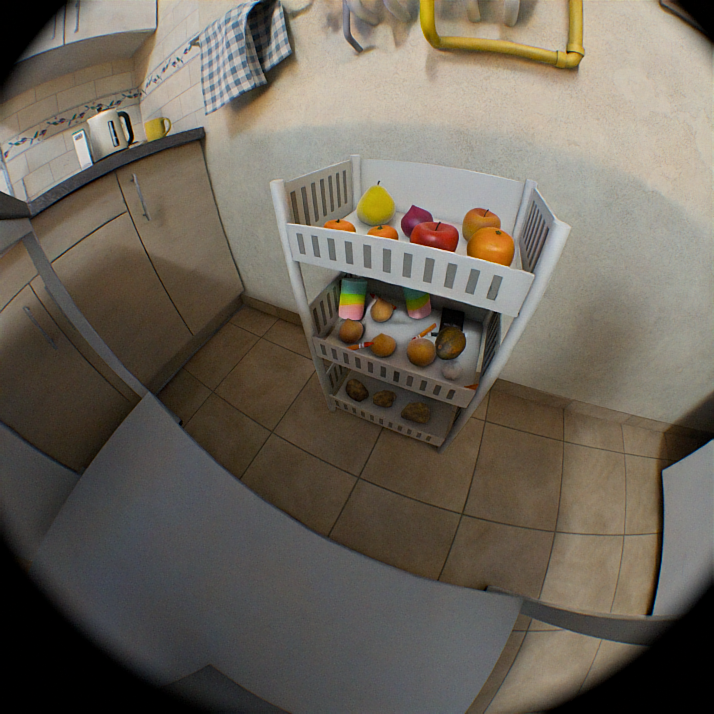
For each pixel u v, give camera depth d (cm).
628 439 61.5
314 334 56.9
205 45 34.5
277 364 98.2
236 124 59.4
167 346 80.5
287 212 37.2
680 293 34.1
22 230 12.8
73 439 40.2
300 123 53.8
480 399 45.4
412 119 44.5
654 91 15.4
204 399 83.8
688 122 13.7
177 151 60.6
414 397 80.2
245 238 92.4
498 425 76.8
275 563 32.3
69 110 31.9
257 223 84.2
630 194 31.8
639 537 31.9
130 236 56.3
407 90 40.3
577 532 43.3
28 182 28.7
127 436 47.3
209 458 48.0
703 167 16.3
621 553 31.1
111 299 54.8
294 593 27.8
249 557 32.3
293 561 33.1
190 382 89.1
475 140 42.3
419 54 33.8
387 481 65.4
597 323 53.1
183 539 31.7
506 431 74.7
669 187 24.9
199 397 84.3
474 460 68.5
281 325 115.0
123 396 62.4
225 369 95.3
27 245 19.0
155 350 75.2
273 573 30.5
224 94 44.4
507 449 69.8
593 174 34.4
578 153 33.6
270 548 34.6
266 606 24.5
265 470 66.4
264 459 69.1
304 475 66.3
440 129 43.7
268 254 92.6
